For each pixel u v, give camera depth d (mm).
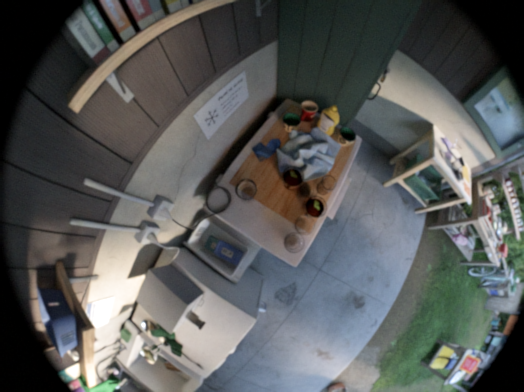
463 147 748
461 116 581
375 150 1725
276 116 824
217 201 723
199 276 688
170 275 567
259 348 1252
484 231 659
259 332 1301
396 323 1254
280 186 734
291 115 761
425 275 1372
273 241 684
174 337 559
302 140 742
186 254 821
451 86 484
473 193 850
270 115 855
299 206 714
